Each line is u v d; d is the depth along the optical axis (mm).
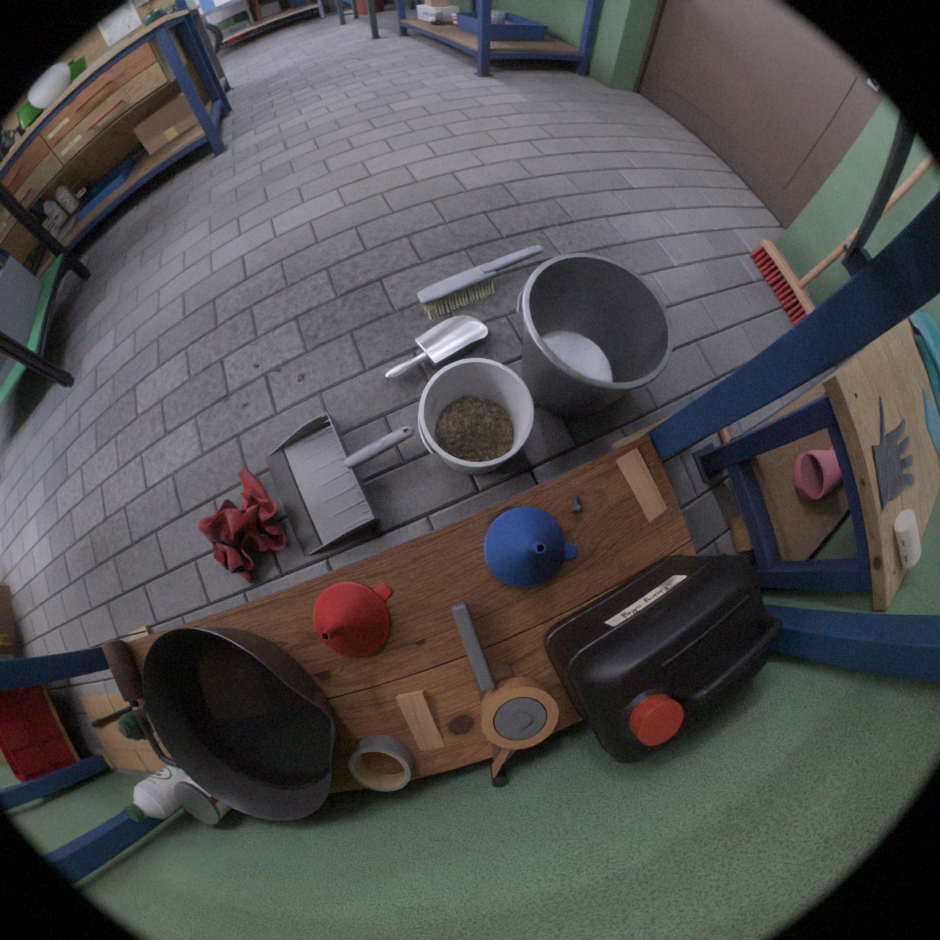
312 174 916
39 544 723
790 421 440
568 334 787
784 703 291
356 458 699
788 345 262
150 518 737
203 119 775
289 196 899
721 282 827
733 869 104
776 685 339
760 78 422
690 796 252
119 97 386
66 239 801
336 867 298
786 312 817
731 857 122
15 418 818
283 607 570
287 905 190
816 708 232
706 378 775
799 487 566
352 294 821
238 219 899
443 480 744
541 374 627
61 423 795
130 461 770
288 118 1018
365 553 722
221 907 145
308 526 726
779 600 547
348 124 975
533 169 898
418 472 747
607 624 432
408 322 803
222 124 1068
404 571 579
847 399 297
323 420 743
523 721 480
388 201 879
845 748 135
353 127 968
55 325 885
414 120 965
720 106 724
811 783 135
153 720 425
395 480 745
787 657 376
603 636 402
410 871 283
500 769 487
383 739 514
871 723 127
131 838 216
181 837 314
